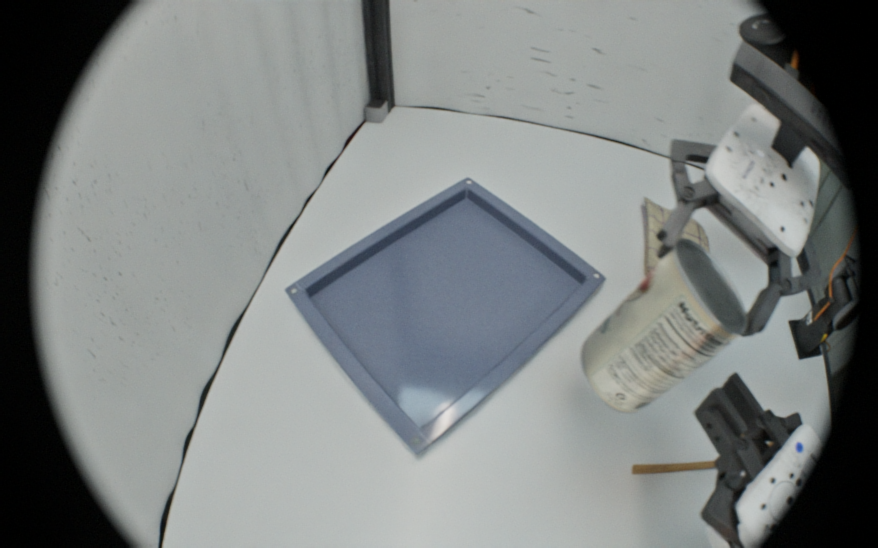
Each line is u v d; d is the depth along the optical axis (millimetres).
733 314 198
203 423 369
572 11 534
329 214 577
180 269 338
